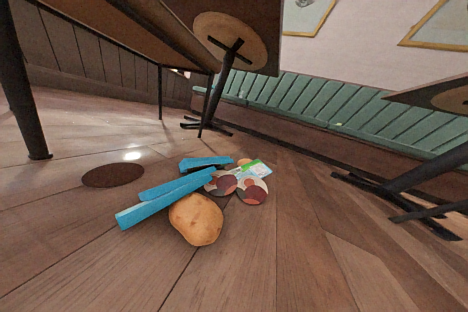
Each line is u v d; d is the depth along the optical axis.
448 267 0.243
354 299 0.141
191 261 0.131
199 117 1.380
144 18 0.203
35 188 0.150
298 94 1.188
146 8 0.186
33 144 0.178
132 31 0.272
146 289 0.102
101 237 0.126
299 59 1.211
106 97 0.869
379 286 0.164
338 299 0.136
